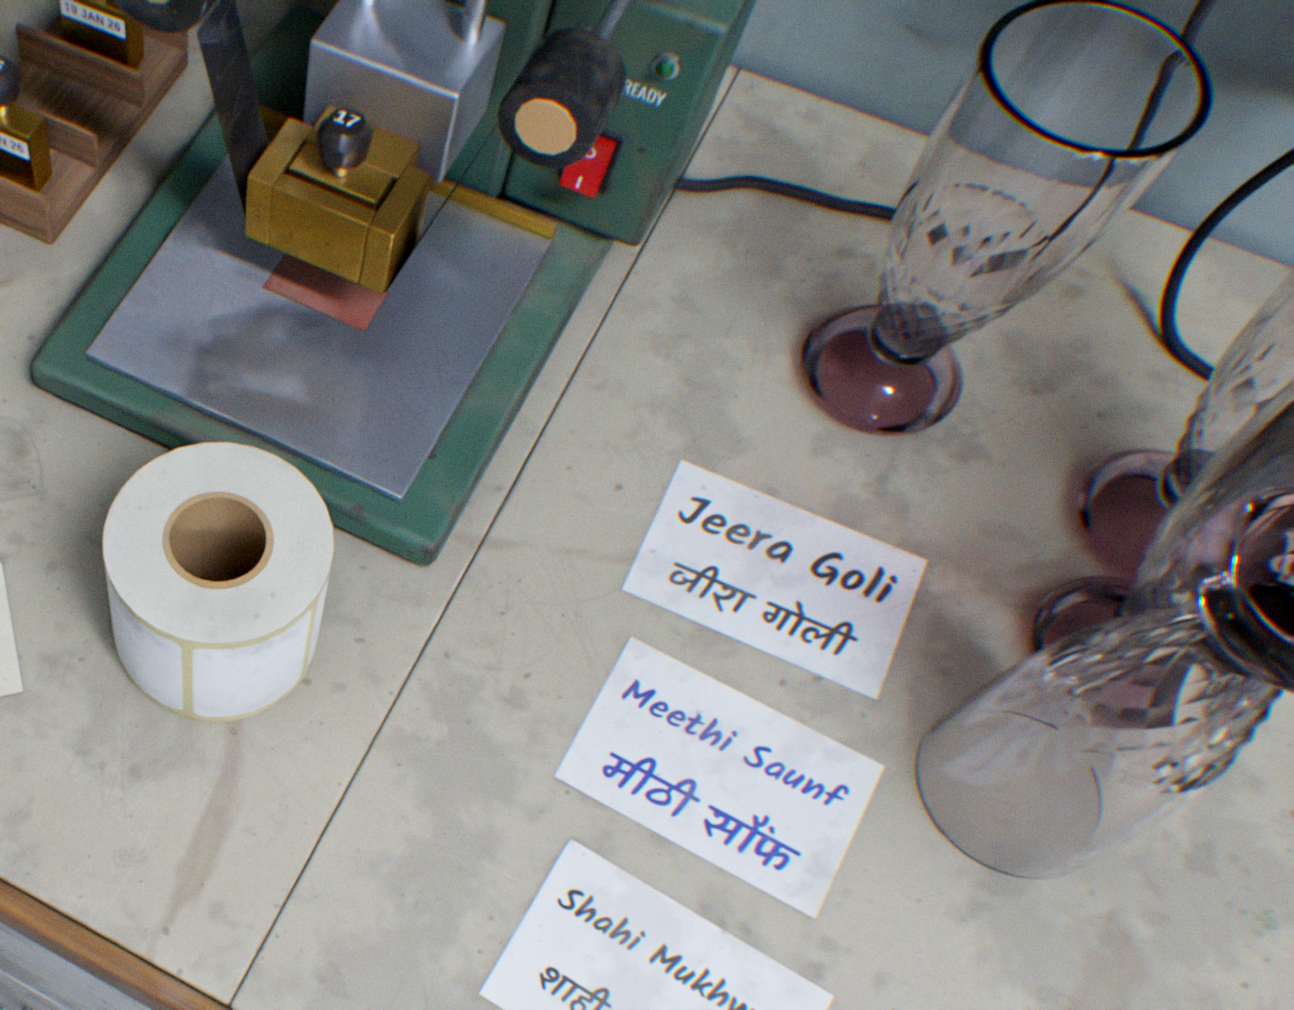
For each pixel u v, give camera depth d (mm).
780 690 618
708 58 578
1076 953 567
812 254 717
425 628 635
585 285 685
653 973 568
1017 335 693
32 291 719
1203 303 698
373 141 615
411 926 578
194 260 686
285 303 673
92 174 736
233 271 682
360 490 635
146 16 567
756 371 688
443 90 587
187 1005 567
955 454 666
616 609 636
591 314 705
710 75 587
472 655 628
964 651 623
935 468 663
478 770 606
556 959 571
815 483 661
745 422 676
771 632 629
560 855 588
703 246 721
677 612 634
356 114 582
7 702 624
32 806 604
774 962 568
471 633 633
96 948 577
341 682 624
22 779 609
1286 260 711
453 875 587
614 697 618
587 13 589
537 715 616
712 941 572
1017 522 650
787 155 745
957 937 571
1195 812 590
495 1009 564
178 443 659
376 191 601
